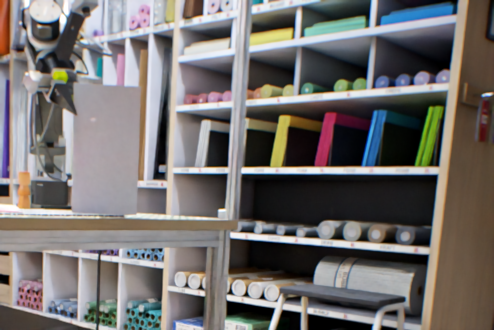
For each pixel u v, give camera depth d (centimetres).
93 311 369.6
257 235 286.7
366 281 266.2
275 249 356.5
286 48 271.5
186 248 330.8
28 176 141.2
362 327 327.1
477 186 251.5
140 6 321.6
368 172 250.0
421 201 301.3
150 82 319.9
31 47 128.6
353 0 253.3
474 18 226.3
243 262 365.0
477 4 226.3
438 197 233.6
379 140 248.3
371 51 247.5
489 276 275.8
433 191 297.2
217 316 140.4
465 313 263.2
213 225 133.7
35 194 164.7
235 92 133.6
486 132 249.4
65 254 375.9
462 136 234.6
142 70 323.1
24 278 419.4
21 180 140.9
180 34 305.3
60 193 165.5
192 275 316.5
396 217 309.9
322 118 315.3
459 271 252.0
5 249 104.7
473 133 241.0
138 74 334.5
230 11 284.2
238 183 136.8
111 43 339.4
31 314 144.7
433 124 234.2
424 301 240.7
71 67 127.5
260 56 288.3
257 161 295.0
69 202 395.5
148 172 328.0
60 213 120.3
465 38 223.8
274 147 278.3
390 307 223.7
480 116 228.4
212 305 140.2
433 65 281.8
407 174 244.1
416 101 254.5
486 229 265.0
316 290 237.9
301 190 342.2
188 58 302.5
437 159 235.2
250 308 371.5
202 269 341.8
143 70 323.5
